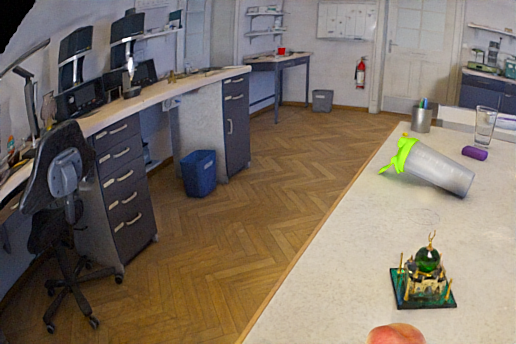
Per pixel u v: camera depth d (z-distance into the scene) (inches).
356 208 33.91
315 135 159.82
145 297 69.25
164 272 76.62
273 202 105.87
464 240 30.71
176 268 78.20
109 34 73.37
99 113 61.20
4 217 34.13
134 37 71.80
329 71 192.61
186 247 85.14
